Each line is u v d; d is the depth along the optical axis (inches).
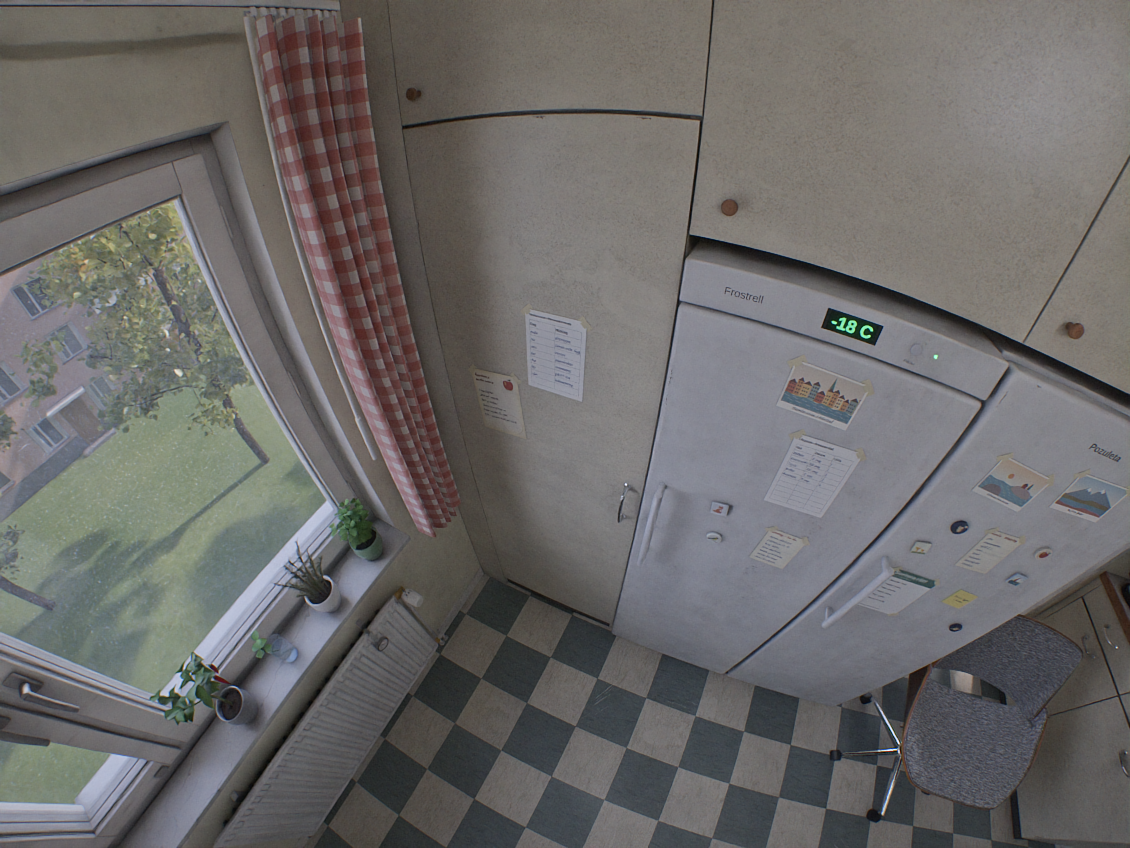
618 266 26.83
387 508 48.15
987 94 10.15
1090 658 33.65
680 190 21.54
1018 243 13.29
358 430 40.13
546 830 46.40
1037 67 8.18
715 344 26.39
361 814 45.13
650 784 51.80
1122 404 14.34
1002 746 31.53
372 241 25.75
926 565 28.82
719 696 62.40
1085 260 11.39
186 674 24.05
